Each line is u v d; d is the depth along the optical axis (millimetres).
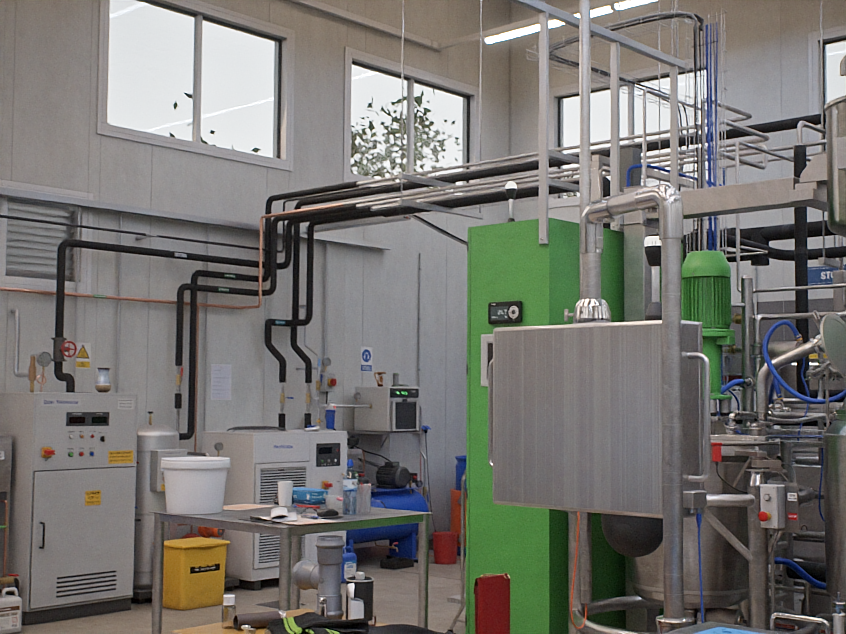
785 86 10753
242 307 9972
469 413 5746
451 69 12226
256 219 10233
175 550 8334
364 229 11199
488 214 12579
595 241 3193
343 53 11088
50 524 7844
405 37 11648
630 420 3041
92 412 8119
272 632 3064
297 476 9472
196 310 9550
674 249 2906
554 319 5480
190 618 7994
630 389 3046
